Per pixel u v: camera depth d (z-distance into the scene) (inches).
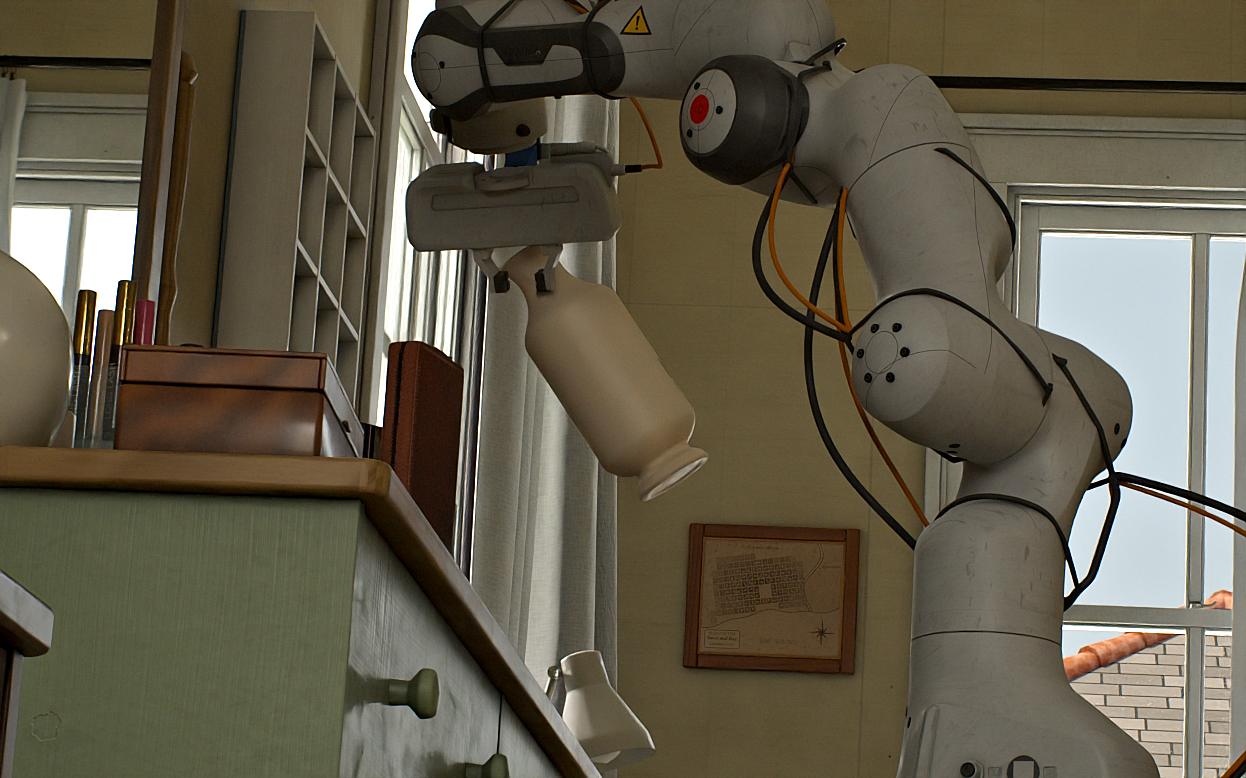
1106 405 103.96
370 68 188.38
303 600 84.62
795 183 109.75
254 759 83.74
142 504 85.63
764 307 285.49
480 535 211.08
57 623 85.07
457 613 98.74
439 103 122.06
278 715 83.96
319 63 161.28
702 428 283.42
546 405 233.16
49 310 91.19
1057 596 101.13
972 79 284.07
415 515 88.86
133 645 84.75
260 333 152.55
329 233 164.85
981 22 289.90
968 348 100.06
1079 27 288.95
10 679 61.71
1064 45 288.68
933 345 99.69
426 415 103.43
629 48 116.26
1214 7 288.25
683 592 280.14
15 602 60.11
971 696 99.13
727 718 277.21
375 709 88.52
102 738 84.24
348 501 85.14
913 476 280.71
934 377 99.60
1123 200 284.91
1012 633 99.91
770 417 283.10
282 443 86.47
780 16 112.52
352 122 166.15
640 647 279.34
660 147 289.86
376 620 88.27
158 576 85.13
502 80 119.73
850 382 105.27
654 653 279.11
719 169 109.81
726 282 286.35
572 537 229.15
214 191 152.44
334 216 165.04
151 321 104.86
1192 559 279.59
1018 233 285.08
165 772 83.87
